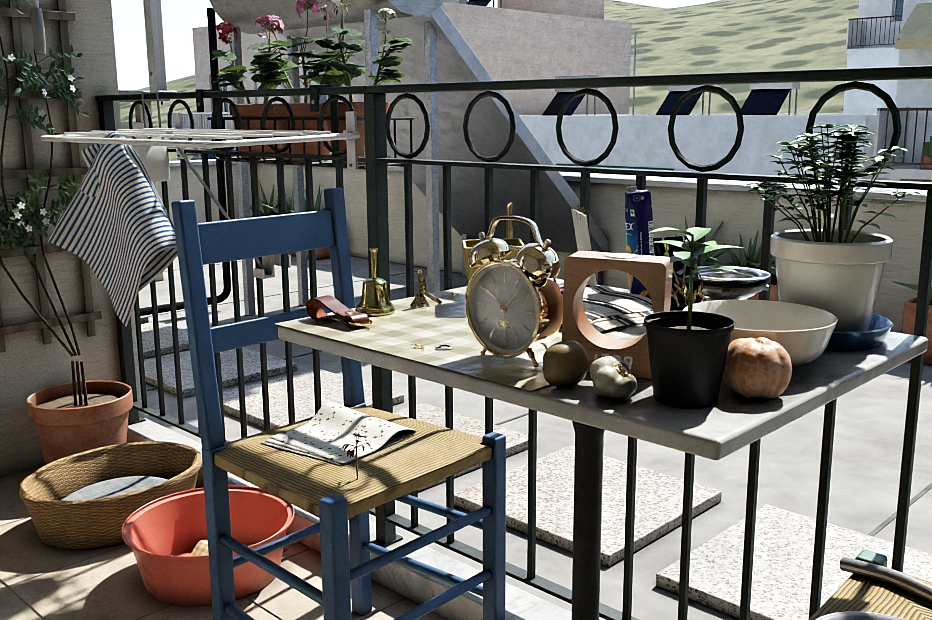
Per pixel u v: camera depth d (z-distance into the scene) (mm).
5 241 2483
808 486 2532
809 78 1227
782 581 1961
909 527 2280
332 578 1351
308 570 2078
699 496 2396
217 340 1576
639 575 2052
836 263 1078
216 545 1600
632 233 1374
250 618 1582
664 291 962
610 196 5013
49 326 2519
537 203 1611
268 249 1647
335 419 1650
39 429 2496
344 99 1924
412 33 4106
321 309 1298
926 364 3729
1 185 2479
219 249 1574
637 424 860
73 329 2559
